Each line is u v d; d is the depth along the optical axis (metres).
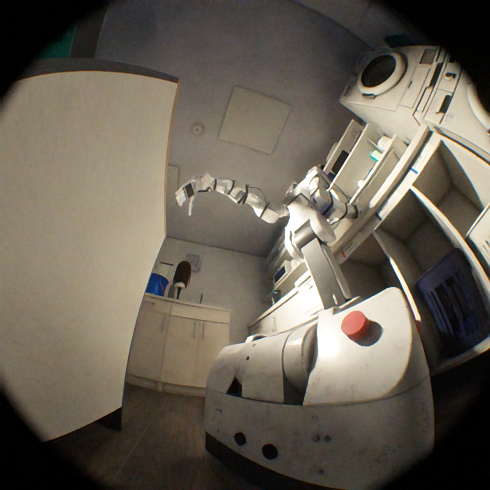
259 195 2.084
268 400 0.190
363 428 0.064
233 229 2.531
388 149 0.709
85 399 0.120
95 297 0.227
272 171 1.827
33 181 0.065
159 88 0.230
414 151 0.372
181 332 1.308
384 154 0.746
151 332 1.204
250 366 0.266
